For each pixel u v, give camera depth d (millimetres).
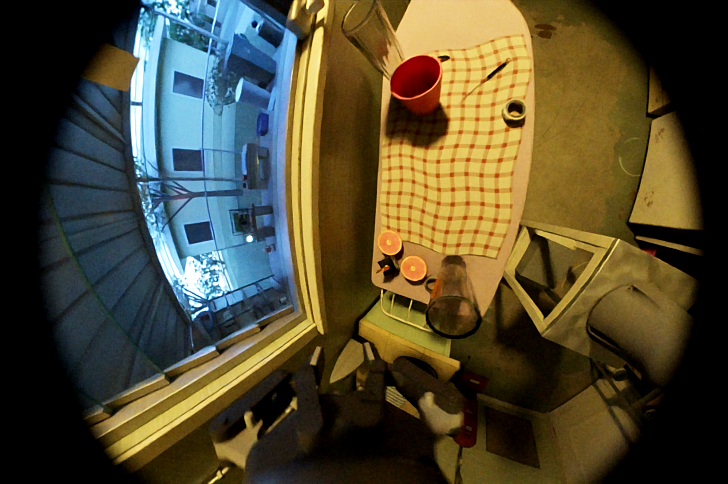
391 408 52
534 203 679
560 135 470
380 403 50
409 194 351
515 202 226
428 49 207
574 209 529
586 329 200
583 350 202
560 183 550
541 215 667
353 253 460
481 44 150
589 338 193
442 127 262
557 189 570
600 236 190
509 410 882
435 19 165
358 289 546
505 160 215
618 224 361
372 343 568
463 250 311
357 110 309
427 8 158
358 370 728
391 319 619
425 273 347
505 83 162
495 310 966
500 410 913
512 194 226
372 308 686
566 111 399
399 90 233
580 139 403
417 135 298
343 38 189
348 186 364
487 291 296
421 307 702
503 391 985
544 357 738
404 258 405
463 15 135
